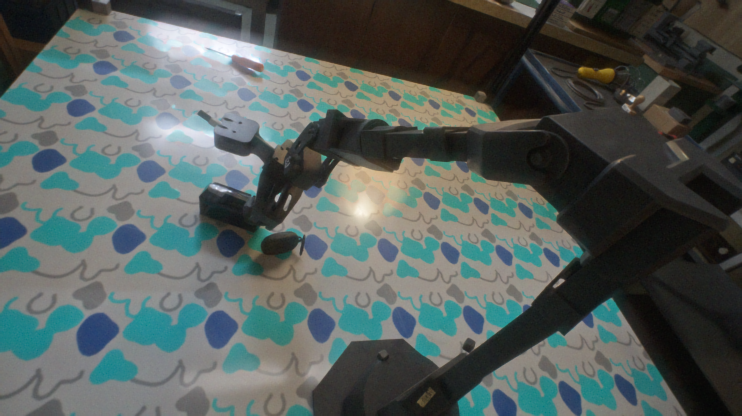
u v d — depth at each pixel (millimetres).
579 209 162
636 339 716
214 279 508
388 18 1216
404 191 775
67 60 692
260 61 921
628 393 622
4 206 477
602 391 606
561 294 208
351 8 1173
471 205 823
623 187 145
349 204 694
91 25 786
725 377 1422
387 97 1022
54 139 569
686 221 150
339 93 949
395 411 342
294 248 586
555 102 1028
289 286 539
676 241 154
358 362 490
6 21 1220
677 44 2575
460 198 826
